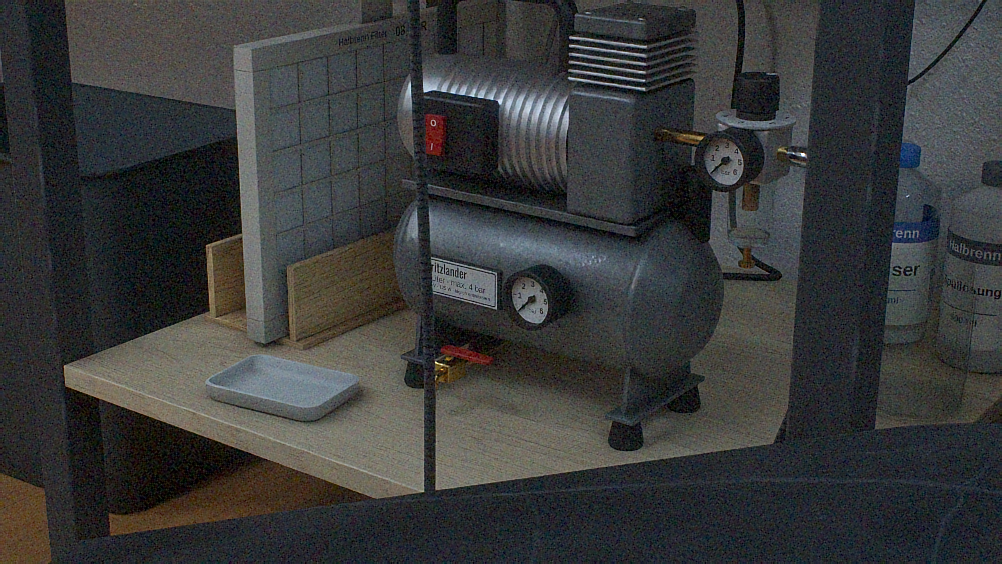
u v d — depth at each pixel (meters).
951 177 1.453
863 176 0.818
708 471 0.202
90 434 1.344
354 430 1.179
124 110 1.777
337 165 1.367
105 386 1.272
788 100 1.532
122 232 1.483
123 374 1.282
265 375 1.274
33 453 1.635
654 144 1.108
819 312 0.855
